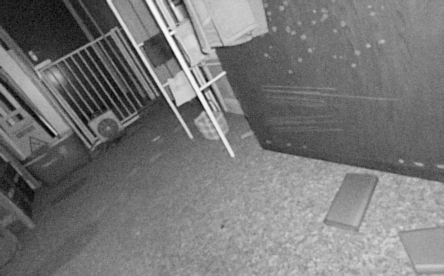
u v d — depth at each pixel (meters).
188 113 2.126
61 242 1.380
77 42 3.835
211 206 1.077
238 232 0.906
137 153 1.913
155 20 2.406
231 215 0.986
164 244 1.023
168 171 1.483
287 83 0.882
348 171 0.909
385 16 0.577
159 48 1.460
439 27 0.531
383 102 0.697
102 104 4.136
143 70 2.612
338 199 0.803
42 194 2.112
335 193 0.859
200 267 0.861
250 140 1.357
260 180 1.071
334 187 0.880
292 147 1.066
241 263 0.805
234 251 0.852
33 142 2.245
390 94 0.672
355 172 0.892
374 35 0.614
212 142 1.529
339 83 0.752
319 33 0.703
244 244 0.856
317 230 0.781
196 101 2.285
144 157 1.797
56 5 3.643
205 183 1.226
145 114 2.560
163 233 1.077
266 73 0.919
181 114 2.183
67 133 2.150
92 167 2.097
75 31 3.799
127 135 2.372
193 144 1.620
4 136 2.186
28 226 1.662
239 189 1.084
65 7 3.694
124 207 1.381
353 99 0.752
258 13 0.755
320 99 0.830
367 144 0.813
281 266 0.742
